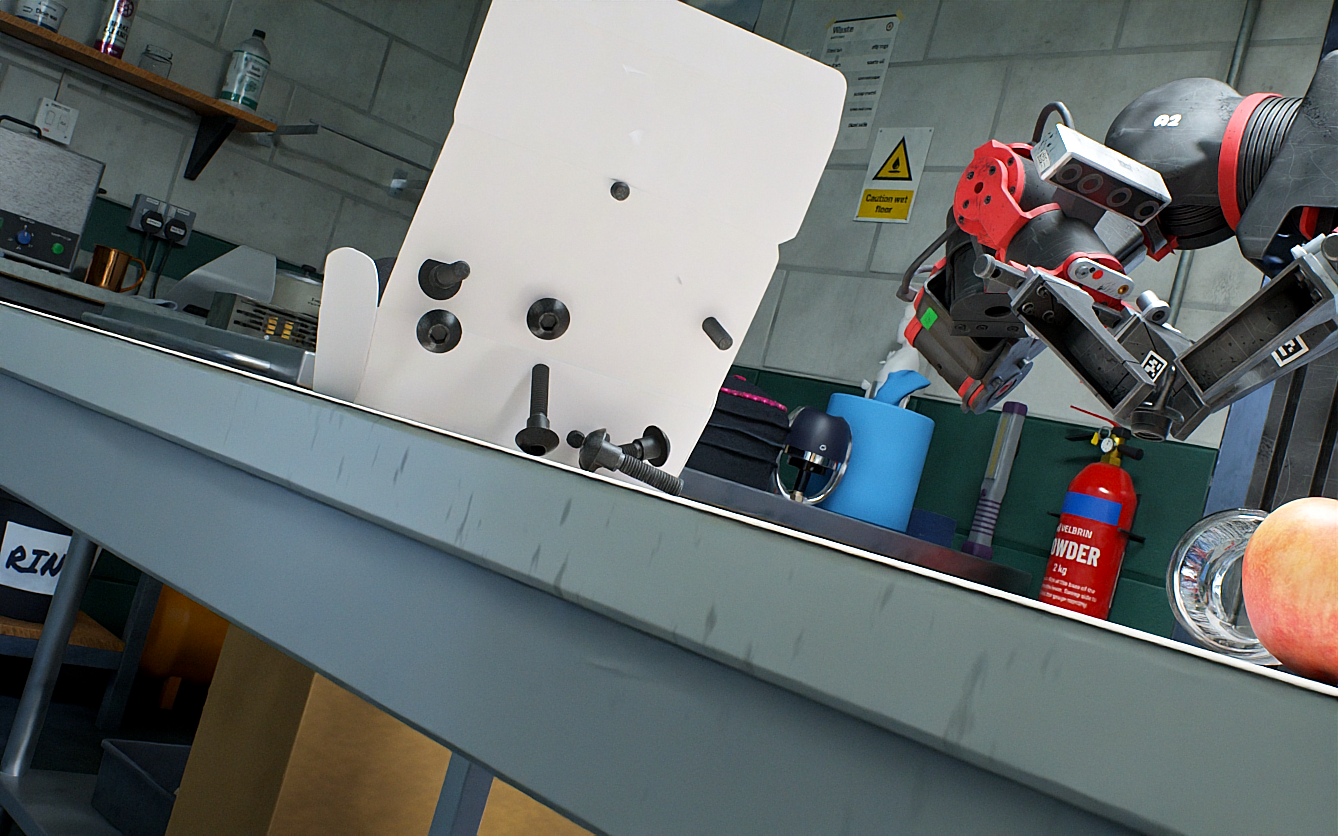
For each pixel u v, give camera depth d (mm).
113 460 360
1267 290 737
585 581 212
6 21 3235
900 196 2961
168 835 1555
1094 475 2346
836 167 3127
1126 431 2369
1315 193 1000
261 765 1450
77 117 3506
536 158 614
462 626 246
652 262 647
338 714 1442
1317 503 636
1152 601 2336
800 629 181
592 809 213
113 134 3605
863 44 3158
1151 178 888
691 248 649
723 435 2093
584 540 214
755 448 2111
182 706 3602
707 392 680
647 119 623
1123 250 1096
